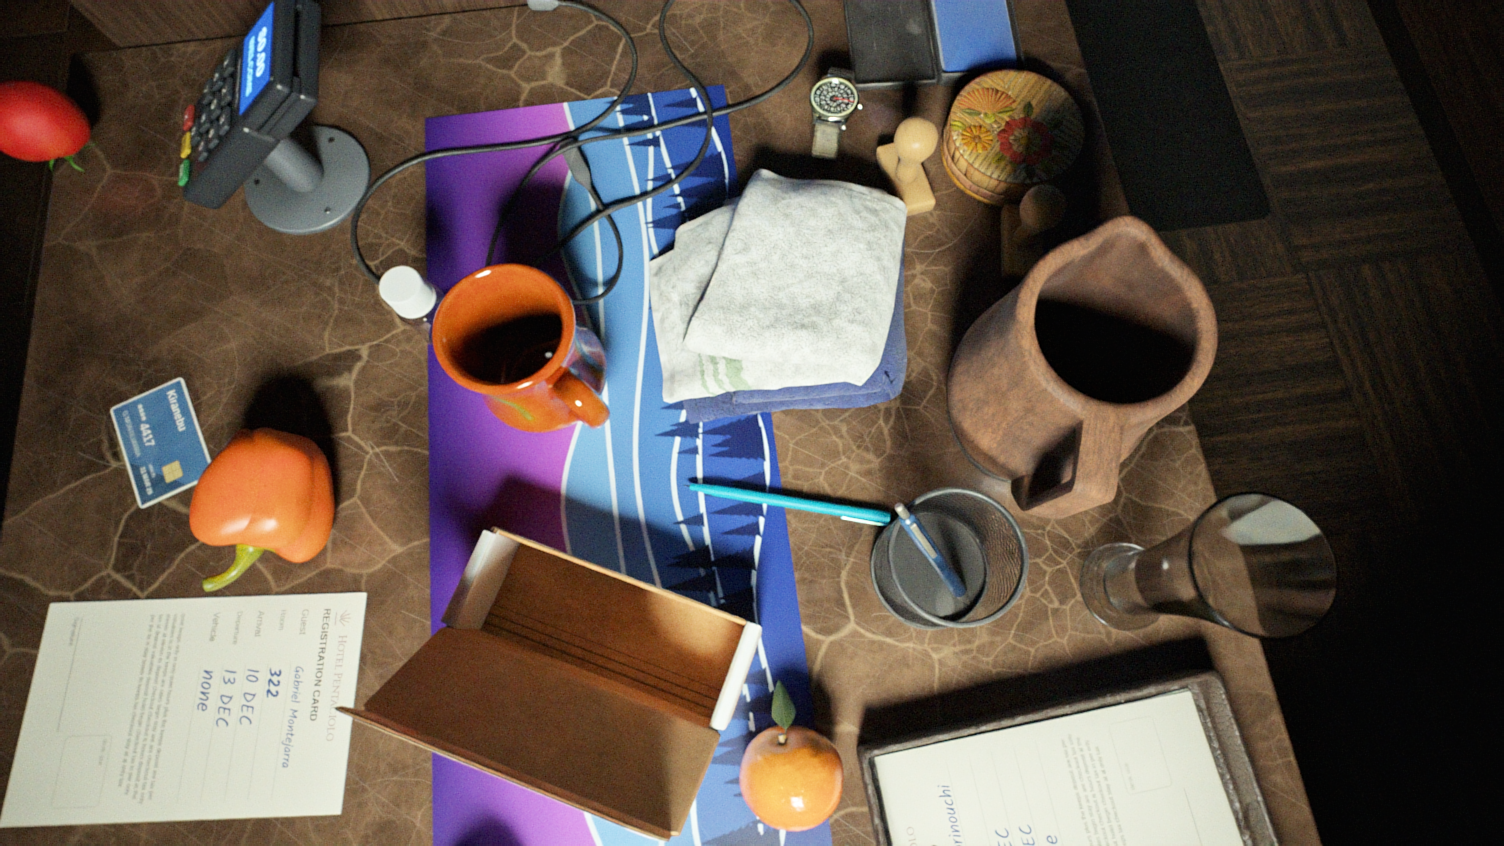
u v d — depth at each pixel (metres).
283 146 0.583
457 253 0.617
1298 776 0.508
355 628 0.534
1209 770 0.503
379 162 0.642
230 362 0.592
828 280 0.540
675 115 0.654
